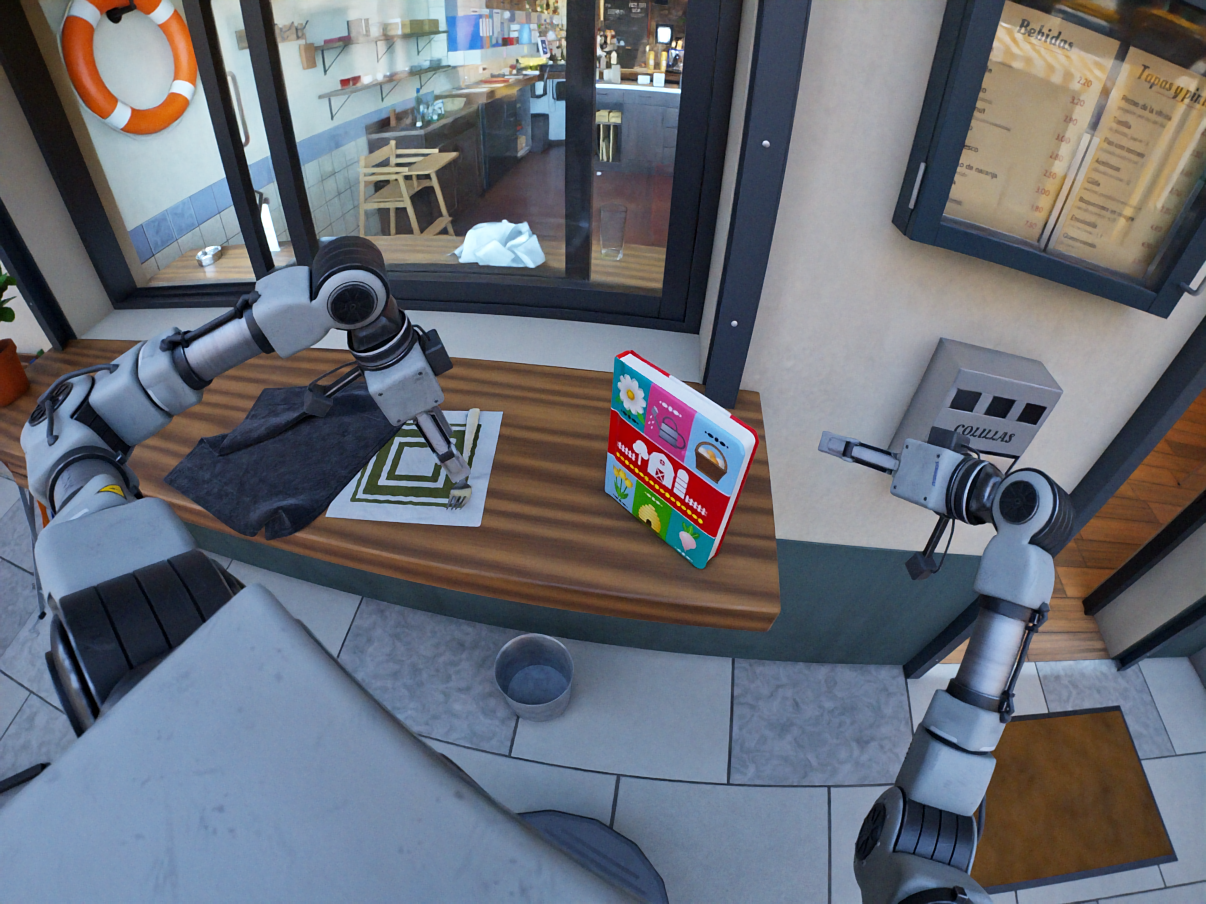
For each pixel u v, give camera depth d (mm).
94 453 288
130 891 73
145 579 185
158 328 994
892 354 737
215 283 1100
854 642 1371
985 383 642
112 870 75
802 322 733
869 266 649
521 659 1434
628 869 882
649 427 534
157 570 194
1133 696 1243
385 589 1546
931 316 677
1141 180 438
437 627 1565
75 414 313
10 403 793
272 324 374
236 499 636
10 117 665
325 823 95
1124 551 1723
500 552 603
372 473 683
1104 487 755
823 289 690
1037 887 890
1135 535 1786
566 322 962
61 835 77
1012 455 736
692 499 535
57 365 899
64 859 74
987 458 739
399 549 599
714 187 748
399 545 603
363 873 88
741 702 1406
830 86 496
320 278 371
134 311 1071
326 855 89
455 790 105
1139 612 1281
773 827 1130
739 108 569
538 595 594
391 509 641
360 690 125
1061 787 1071
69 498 240
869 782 1194
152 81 1365
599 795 1213
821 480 949
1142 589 1288
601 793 1217
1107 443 749
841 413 835
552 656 1425
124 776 92
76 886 70
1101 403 695
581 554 605
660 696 1427
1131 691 1258
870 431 849
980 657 341
